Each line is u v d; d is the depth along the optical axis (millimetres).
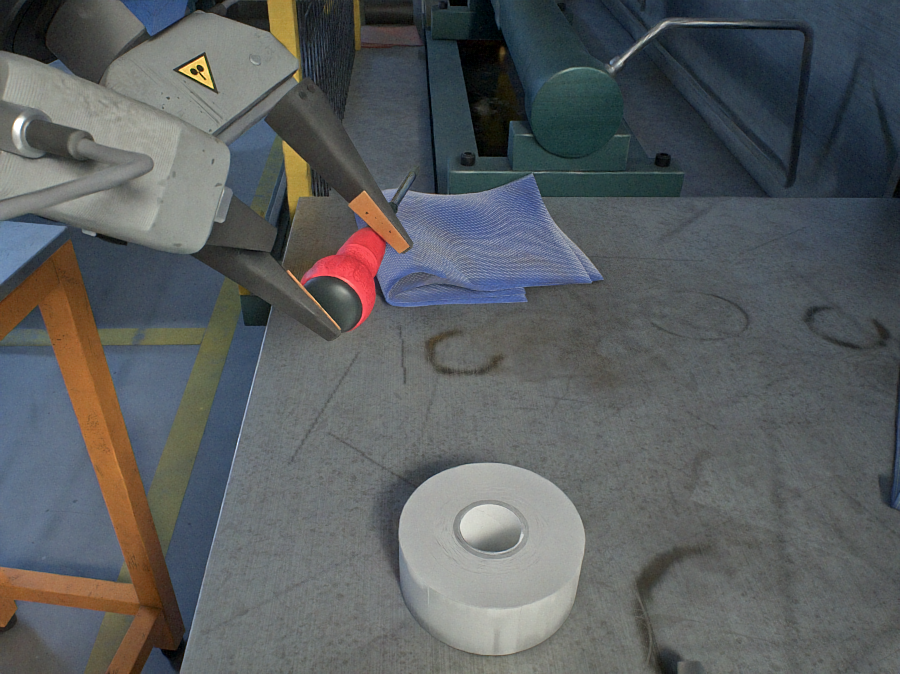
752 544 450
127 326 2088
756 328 629
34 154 179
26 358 1965
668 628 404
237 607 408
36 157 184
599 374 575
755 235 758
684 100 1535
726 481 490
